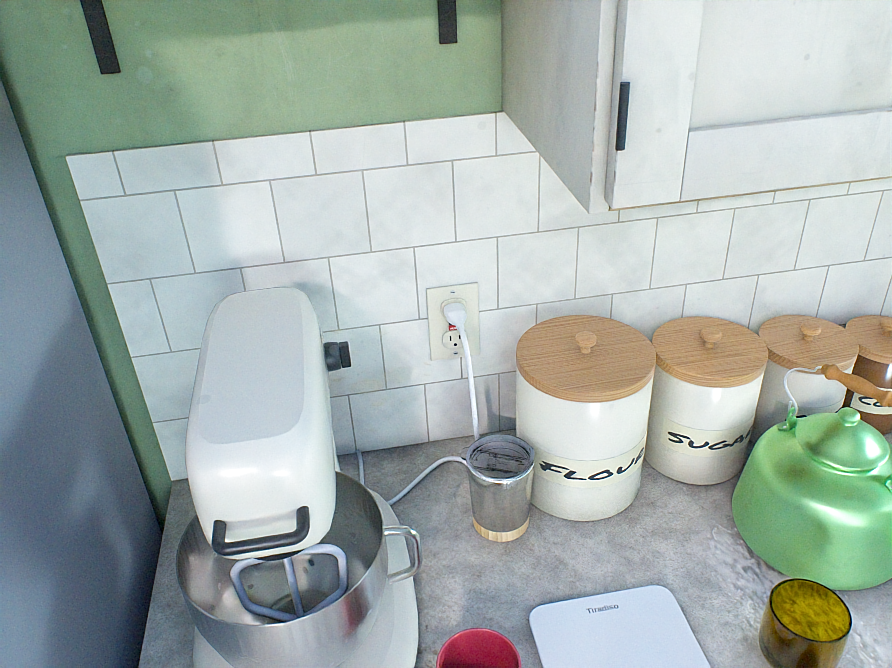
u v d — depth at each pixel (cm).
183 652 85.5
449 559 94.8
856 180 66.1
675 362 96.5
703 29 55.5
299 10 80.1
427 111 88.0
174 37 79.4
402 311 100.8
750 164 61.1
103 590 84.4
